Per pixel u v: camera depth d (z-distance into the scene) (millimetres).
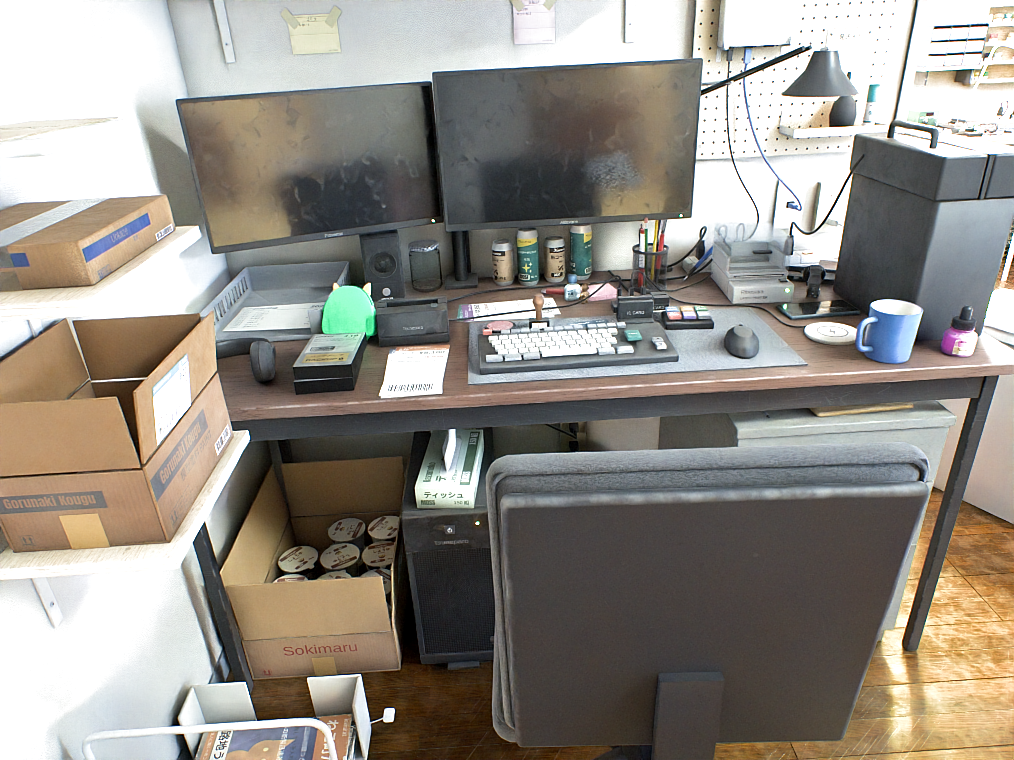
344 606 1478
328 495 1885
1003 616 1637
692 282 1665
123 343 1062
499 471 676
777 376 1205
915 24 1561
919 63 3651
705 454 674
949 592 1712
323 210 1460
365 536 1946
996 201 1191
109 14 1251
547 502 656
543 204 1513
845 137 1652
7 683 900
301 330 1489
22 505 867
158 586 1306
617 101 1427
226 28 1510
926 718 1409
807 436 1304
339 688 1381
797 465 666
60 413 810
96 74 1197
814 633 747
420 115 1458
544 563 695
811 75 1220
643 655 768
